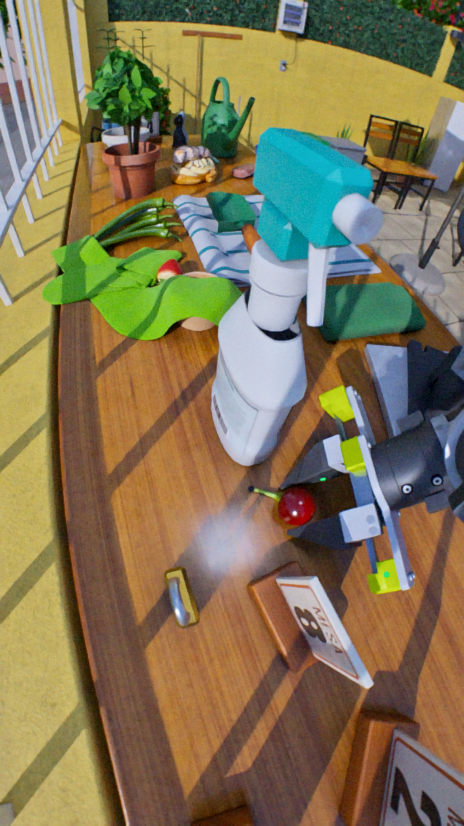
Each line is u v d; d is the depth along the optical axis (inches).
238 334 8.09
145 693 6.49
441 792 3.29
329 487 11.19
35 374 13.35
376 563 7.05
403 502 7.29
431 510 6.69
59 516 10.13
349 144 94.63
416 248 94.47
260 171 5.59
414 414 8.22
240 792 4.84
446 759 5.05
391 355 15.03
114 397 13.02
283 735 5.88
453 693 6.29
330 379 14.48
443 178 144.24
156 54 88.62
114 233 21.39
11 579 8.04
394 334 16.87
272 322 7.18
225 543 9.73
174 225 22.49
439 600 8.35
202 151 28.02
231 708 6.38
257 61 99.34
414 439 7.52
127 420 12.40
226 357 8.68
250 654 7.46
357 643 7.63
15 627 7.11
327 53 100.85
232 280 17.80
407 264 80.31
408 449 7.43
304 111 121.32
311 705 6.44
